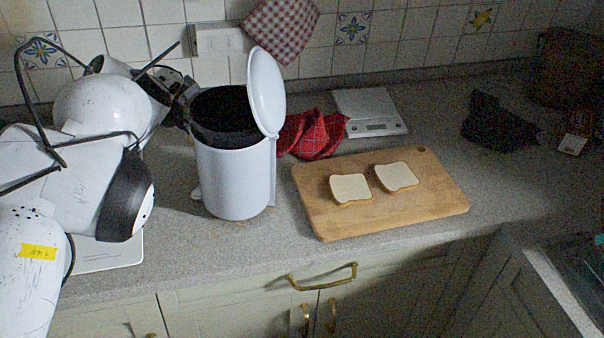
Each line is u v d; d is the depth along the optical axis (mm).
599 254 1025
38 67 1183
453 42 1435
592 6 1473
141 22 1165
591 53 1277
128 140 621
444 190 1116
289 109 1353
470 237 1086
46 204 503
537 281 982
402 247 1046
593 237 965
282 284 1100
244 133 858
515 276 1102
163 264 951
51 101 1260
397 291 1267
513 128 1299
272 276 1072
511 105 1417
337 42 1338
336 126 1274
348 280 1070
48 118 1274
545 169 1213
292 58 1260
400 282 1219
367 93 1388
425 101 1413
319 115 1213
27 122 1258
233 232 1018
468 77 1523
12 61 1158
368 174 1144
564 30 1371
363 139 1269
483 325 1264
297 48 1245
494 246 1166
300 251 990
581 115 1270
